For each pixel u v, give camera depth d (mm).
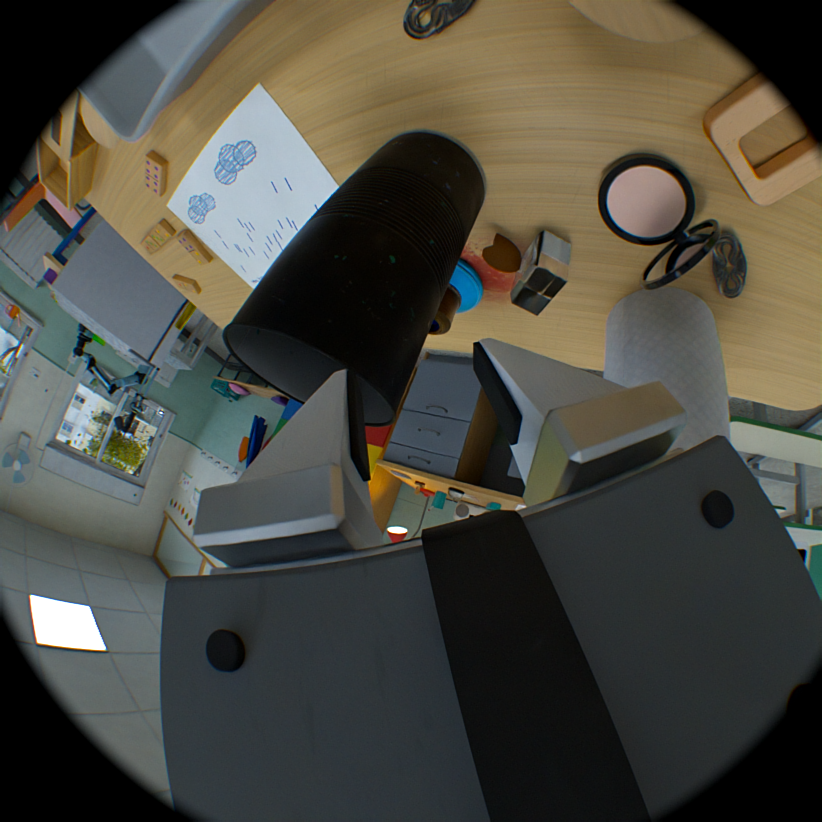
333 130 191
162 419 3087
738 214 128
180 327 809
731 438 842
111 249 538
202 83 140
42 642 597
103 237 504
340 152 212
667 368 194
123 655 1129
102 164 217
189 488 3062
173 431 3169
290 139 202
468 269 296
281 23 98
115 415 2490
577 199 192
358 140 198
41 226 1120
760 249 137
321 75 144
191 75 112
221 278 463
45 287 1415
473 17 91
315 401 72
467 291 312
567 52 96
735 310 197
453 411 1644
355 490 56
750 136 78
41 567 1119
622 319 250
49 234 1234
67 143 123
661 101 97
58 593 1085
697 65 63
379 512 2015
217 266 430
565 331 335
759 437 750
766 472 1037
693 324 198
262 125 189
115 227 368
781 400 243
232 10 54
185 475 3188
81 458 2100
